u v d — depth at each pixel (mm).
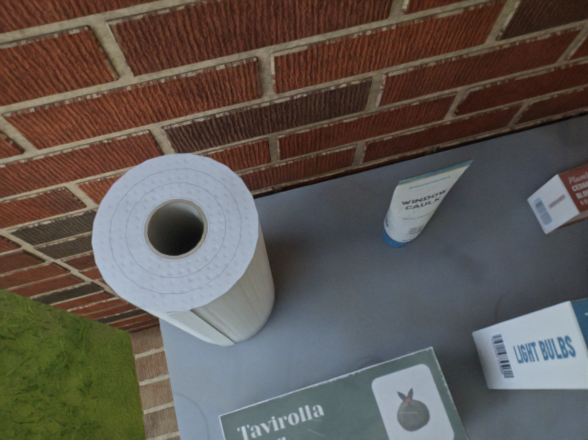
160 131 477
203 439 584
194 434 585
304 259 650
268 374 606
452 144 693
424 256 650
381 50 443
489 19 443
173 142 495
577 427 584
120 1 320
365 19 399
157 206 378
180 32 359
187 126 475
